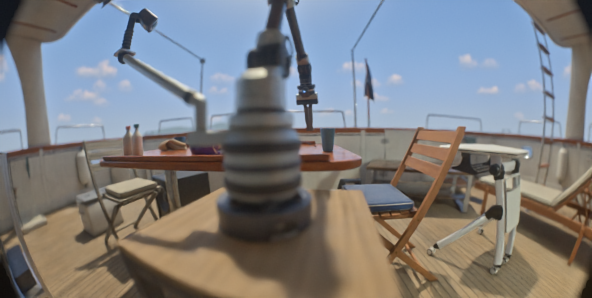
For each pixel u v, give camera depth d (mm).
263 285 172
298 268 203
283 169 280
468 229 791
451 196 1585
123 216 1460
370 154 2707
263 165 269
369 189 1003
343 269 197
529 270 407
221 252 228
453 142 665
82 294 368
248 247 246
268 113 272
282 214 263
